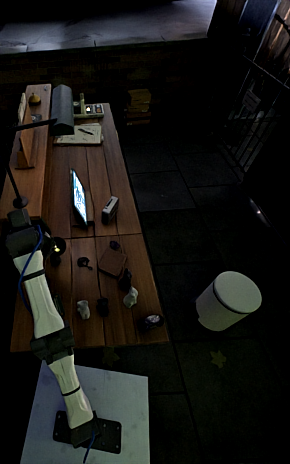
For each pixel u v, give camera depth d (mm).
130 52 3106
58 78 3310
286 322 1700
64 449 681
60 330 504
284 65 3311
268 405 1421
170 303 1827
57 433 696
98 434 636
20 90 3411
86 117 1772
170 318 1758
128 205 1214
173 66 3258
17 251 546
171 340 1669
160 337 825
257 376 1512
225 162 2823
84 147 1551
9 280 2018
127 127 3416
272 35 3032
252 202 2414
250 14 2620
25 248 549
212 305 1505
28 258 532
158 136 3234
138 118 3360
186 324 1726
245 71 2865
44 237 726
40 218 986
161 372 1552
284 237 2049
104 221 1133
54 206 1237
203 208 2399
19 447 1363
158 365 1578
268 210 2206
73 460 666
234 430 1360
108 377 783
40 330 503
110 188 1299
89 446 614
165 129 3332
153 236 2219
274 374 1514
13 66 3171
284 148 1990
